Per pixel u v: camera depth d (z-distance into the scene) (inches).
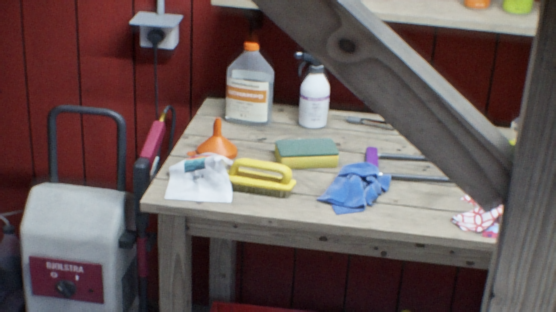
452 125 44.13
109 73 124.10
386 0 108.44
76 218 121.21
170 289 110.58
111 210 121.13
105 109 120.11
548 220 44.78
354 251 104.50
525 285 46.83
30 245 122.27
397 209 103.87
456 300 134.32
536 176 43.69
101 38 121.67
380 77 43.44
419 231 100.75
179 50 120.96
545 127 42.38
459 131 44.23
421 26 114.54
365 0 108.22
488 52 114.93
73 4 119.77
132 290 130.29
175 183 106.58
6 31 123.11
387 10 106.12
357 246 104.11
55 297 125.30
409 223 101.85
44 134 130.38
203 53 120.69
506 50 114.44
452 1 108.95
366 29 42.35
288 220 101.99
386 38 42.96
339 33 42.64
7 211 138.06
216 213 102.89
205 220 105.32
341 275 135.03
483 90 117.58
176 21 116.78
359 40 42.67
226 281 133.93
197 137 114.75
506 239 45.65
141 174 116.92
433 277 132.90
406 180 108.59
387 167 110.61
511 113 118.58
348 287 135.92
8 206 137.57
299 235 104.50
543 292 46.88
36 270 123.44
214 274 133.62
